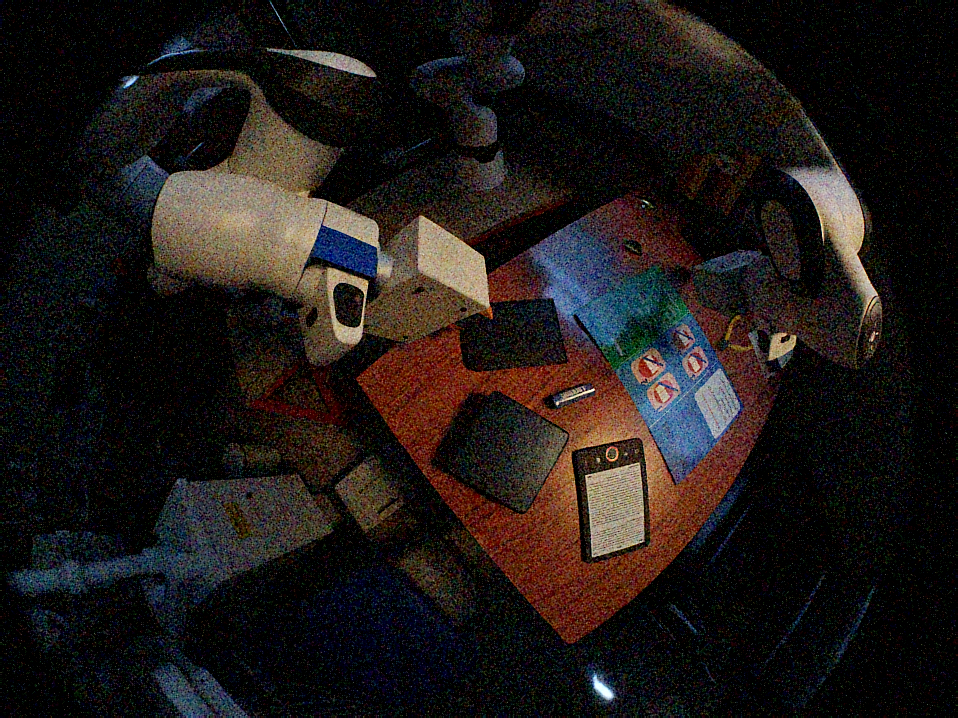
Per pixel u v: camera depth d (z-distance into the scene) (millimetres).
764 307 137
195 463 1348
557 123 496
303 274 150
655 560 309
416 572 796
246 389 595
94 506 876
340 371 958
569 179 694
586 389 340
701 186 244
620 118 327
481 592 1030
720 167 172
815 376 258
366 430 1182
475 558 1053
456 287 202
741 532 432
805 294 66
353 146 1007
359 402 1059
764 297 130
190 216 77
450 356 390
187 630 1020
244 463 968
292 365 591
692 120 168
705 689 640
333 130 100
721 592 416
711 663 255
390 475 983
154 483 1290
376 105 99
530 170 564
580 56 193
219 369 1180
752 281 142
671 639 824
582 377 360
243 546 474
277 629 628
